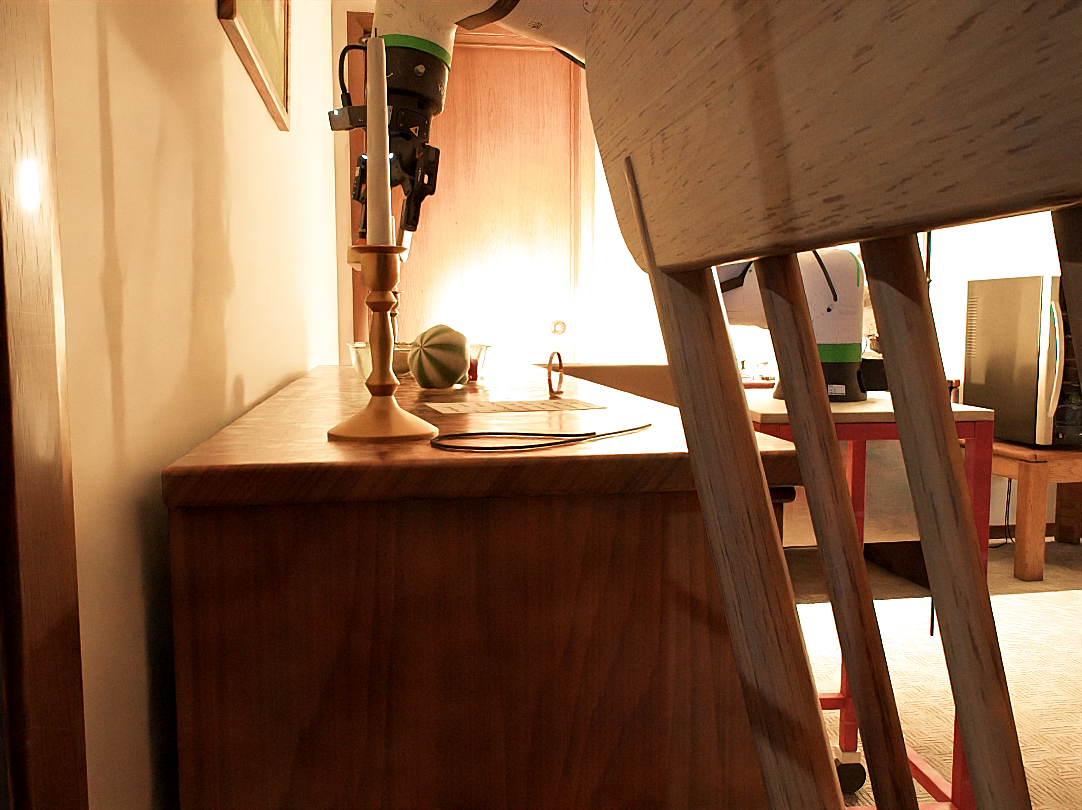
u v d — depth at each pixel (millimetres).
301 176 2064
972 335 3878
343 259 3557
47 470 449
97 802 559
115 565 605
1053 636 2848
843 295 1530
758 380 3090
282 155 1674
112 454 603
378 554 691
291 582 682
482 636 709
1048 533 4149
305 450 720
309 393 1287
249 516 673
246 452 710
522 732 721
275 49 1479
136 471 660
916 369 215
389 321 800
